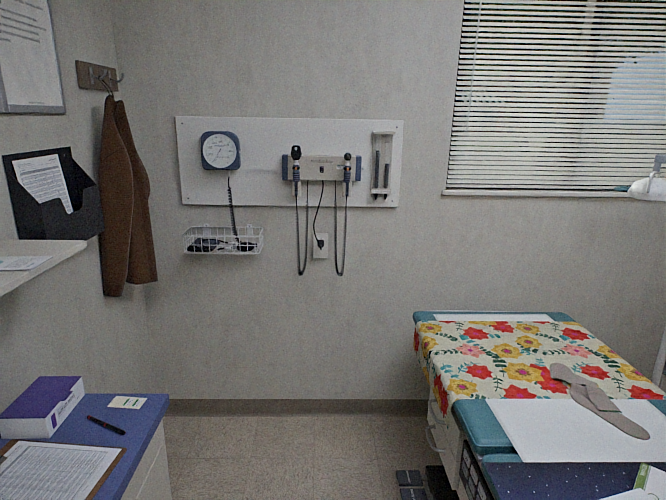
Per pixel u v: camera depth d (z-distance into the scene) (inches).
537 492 39.13
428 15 70.94
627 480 40.60
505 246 83.23
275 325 87.28
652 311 88.07
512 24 72.30
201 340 87.96
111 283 67.37
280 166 76.94
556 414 49.51
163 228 80.78
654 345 90.47
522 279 85.37
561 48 73.42
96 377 66.38
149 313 85.92
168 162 77.18
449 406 52.86
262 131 75.08
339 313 86.77
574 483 40.16
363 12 70.62
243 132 75.06
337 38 71.70
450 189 80.06
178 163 77.27
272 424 90.76
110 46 69.78
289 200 78.81
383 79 73.75
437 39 72.05
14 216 47.89
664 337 74.08
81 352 62.06
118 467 41.61
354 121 74.89
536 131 77.40
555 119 77.29
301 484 76.22
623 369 58.60
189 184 77.57
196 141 75.35
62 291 57.27
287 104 74.65
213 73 72.92
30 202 47.44
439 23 71.33
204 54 72.01
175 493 73.98
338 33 71.47
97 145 65.98
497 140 77.74
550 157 79.51
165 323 86.65
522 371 57.70
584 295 86.68
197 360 89.32
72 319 59.68
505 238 82.74
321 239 80.55
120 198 64.75
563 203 80.91
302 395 92.38
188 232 81.11
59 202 51.05
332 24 71.05
